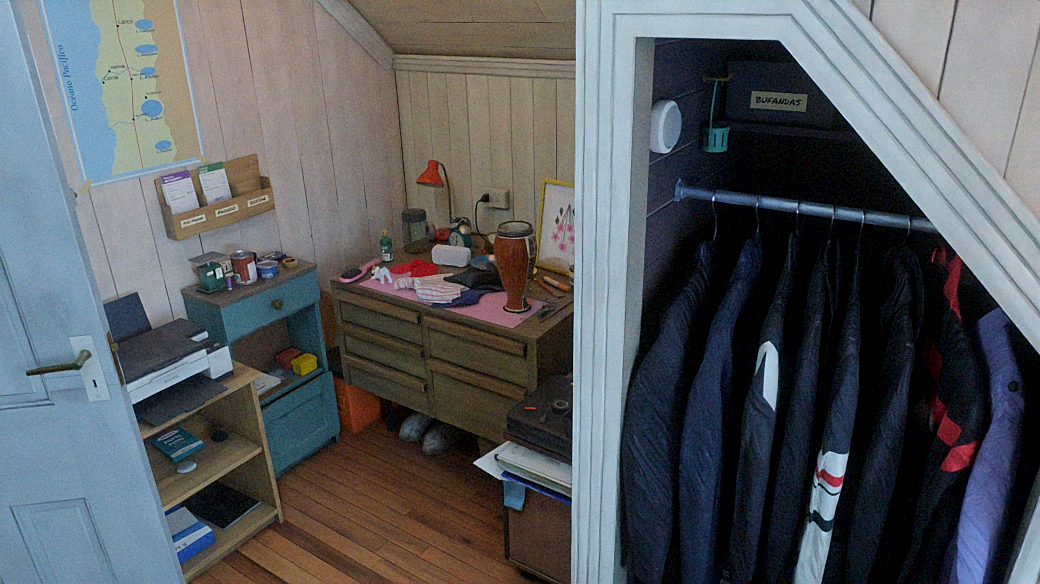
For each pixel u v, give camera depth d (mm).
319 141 2797
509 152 2862
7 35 1359
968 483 1117
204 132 2383
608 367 1396
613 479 1498
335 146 2870
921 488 1252
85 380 1668
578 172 1267
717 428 1354
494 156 2911
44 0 1901
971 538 1113
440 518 2499
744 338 1526
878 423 1222
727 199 1447
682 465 1390
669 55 1327
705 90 1521
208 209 2386
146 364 2012
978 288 1339
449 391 2458
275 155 2640
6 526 1792
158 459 2316
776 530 1441
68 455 1741
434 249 2693
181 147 2325
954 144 927
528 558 2133
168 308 2412
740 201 1433
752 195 1421
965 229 956
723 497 1560
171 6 2194
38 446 1718
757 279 1480
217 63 2367
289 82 2622
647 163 1279
